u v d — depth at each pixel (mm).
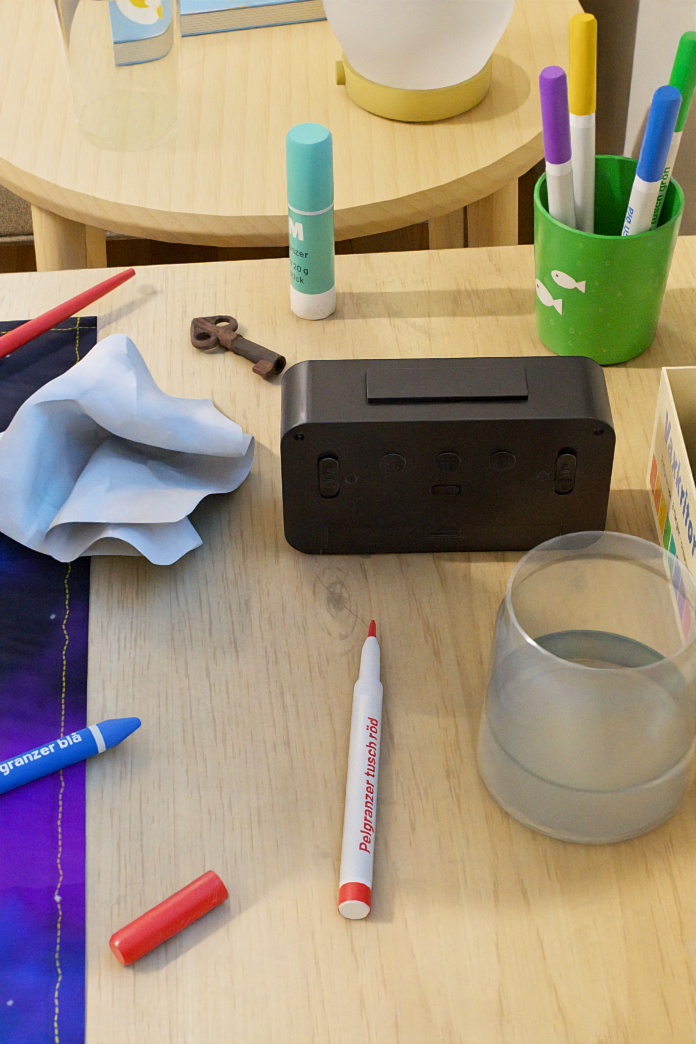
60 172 984
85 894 622
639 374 823
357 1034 582
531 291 869
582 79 781
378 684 678
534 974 598
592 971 599
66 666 697
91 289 849
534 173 1884
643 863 629
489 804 648
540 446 700
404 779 657
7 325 852
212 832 641
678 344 839
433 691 687
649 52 1383
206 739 671
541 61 1065
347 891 610
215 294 870
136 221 964
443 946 606
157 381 822
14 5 1120
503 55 1071
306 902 619
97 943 608
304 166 796
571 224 790
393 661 698
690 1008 588
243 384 820
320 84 1048
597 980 596
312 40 1085
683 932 609
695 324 849
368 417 692
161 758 665
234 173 982
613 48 1509
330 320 854
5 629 711
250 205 959
